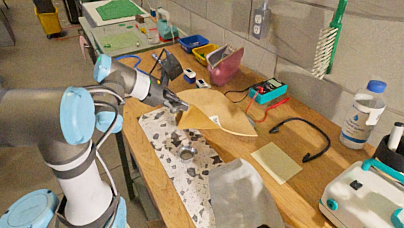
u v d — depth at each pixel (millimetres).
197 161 709
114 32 1718
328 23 808
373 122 689
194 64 1221
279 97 975
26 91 338
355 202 506
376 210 495
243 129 767
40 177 1877
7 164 1990
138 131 820
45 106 324
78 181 395
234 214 552
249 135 748
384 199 514
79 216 430
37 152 2084
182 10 1692
